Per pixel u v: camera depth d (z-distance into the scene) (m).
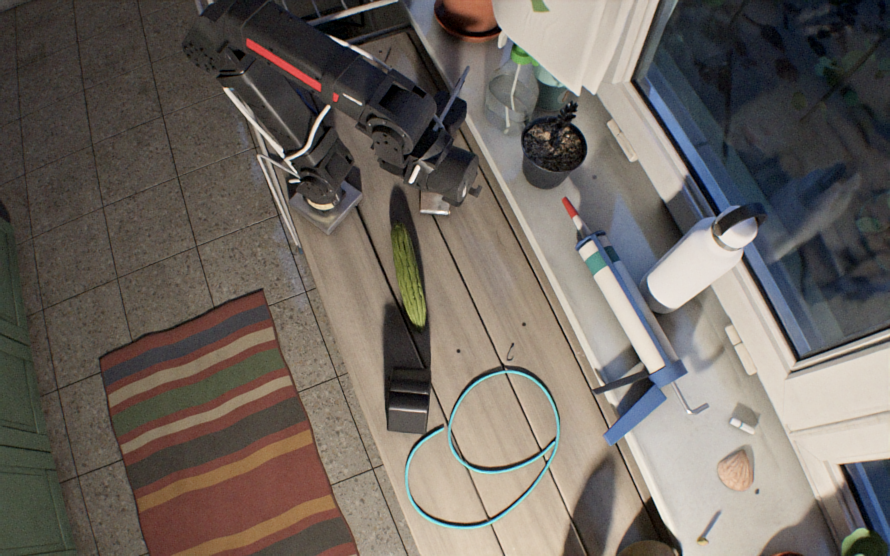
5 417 1.396
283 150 0.813
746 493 0.770
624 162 0.934
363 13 1.902
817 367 0.648
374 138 0.632
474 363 0.890
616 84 0.868
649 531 0.814
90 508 1.598
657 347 0.781
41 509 1.398
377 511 1.626
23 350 1.609
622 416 0.787
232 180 1.949
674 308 0.827
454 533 0.811
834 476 0.731
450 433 0.857
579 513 0.822
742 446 0.792
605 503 0.827
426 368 0.889
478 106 0.962
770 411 0.808
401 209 0.969
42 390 1.705
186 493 1.617
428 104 0.624
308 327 1.792
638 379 0.796
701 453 0.788
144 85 2.079
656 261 0.880
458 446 0.859
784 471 0.780
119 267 1.842
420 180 0.681
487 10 0.929
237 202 1.922
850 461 0.692
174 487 1.623
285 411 1.702
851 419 0.654
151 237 1.877
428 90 1.048
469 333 0.905
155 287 1.822
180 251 1.863
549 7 0.315
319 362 1.758
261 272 1.845
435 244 0.950
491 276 0.935
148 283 1.826
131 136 2.004
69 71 2.107
